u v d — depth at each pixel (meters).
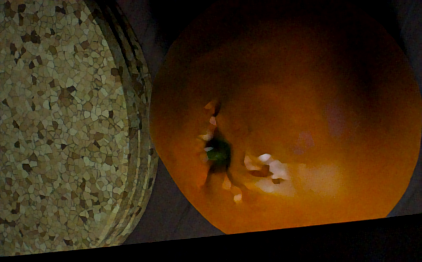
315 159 0.227
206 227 0.302
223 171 0.231
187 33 0.247
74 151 0.295
